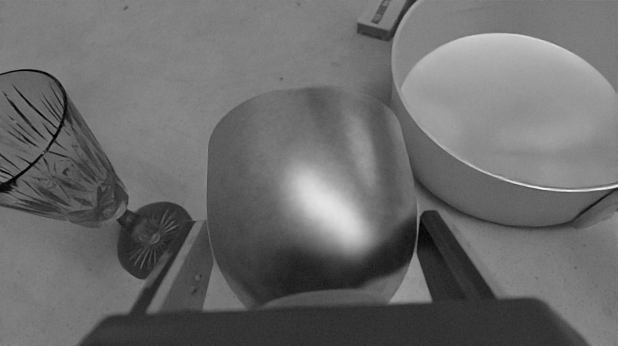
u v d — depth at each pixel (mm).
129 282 323
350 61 401
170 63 432
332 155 126
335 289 121
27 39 483
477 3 353
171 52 439
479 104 352
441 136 342
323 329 78
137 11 480
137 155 381
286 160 126
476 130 341
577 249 291
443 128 345
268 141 131
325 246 119
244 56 422
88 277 329
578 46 353
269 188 124
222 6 464
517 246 297
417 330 77
